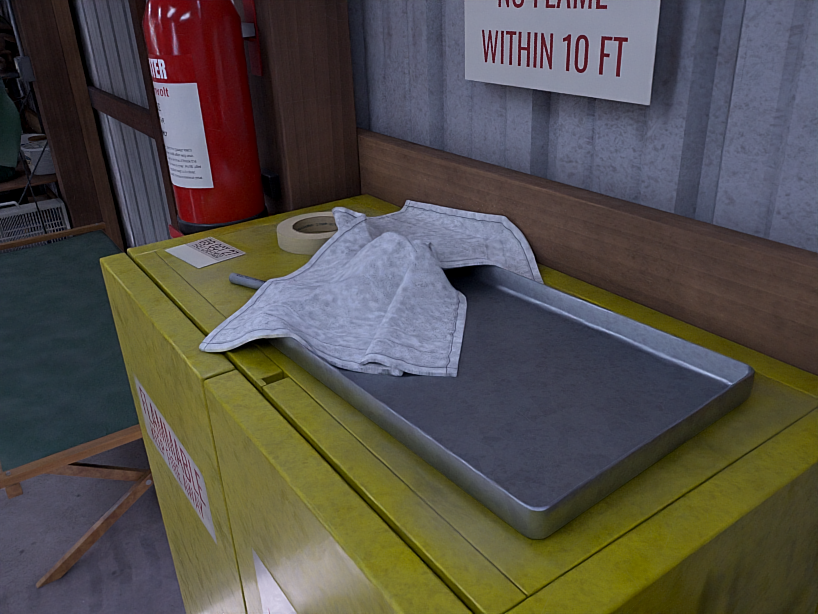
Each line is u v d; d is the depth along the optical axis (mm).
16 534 2104
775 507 524
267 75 1133
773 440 566
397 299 775
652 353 690
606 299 816
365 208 1170
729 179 714
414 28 1072
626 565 455
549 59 813
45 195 5084
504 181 941
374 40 1170
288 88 1124
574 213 851
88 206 3451
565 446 565
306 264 930
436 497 521
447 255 869
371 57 1191
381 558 475
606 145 831
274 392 663
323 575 541
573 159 879
